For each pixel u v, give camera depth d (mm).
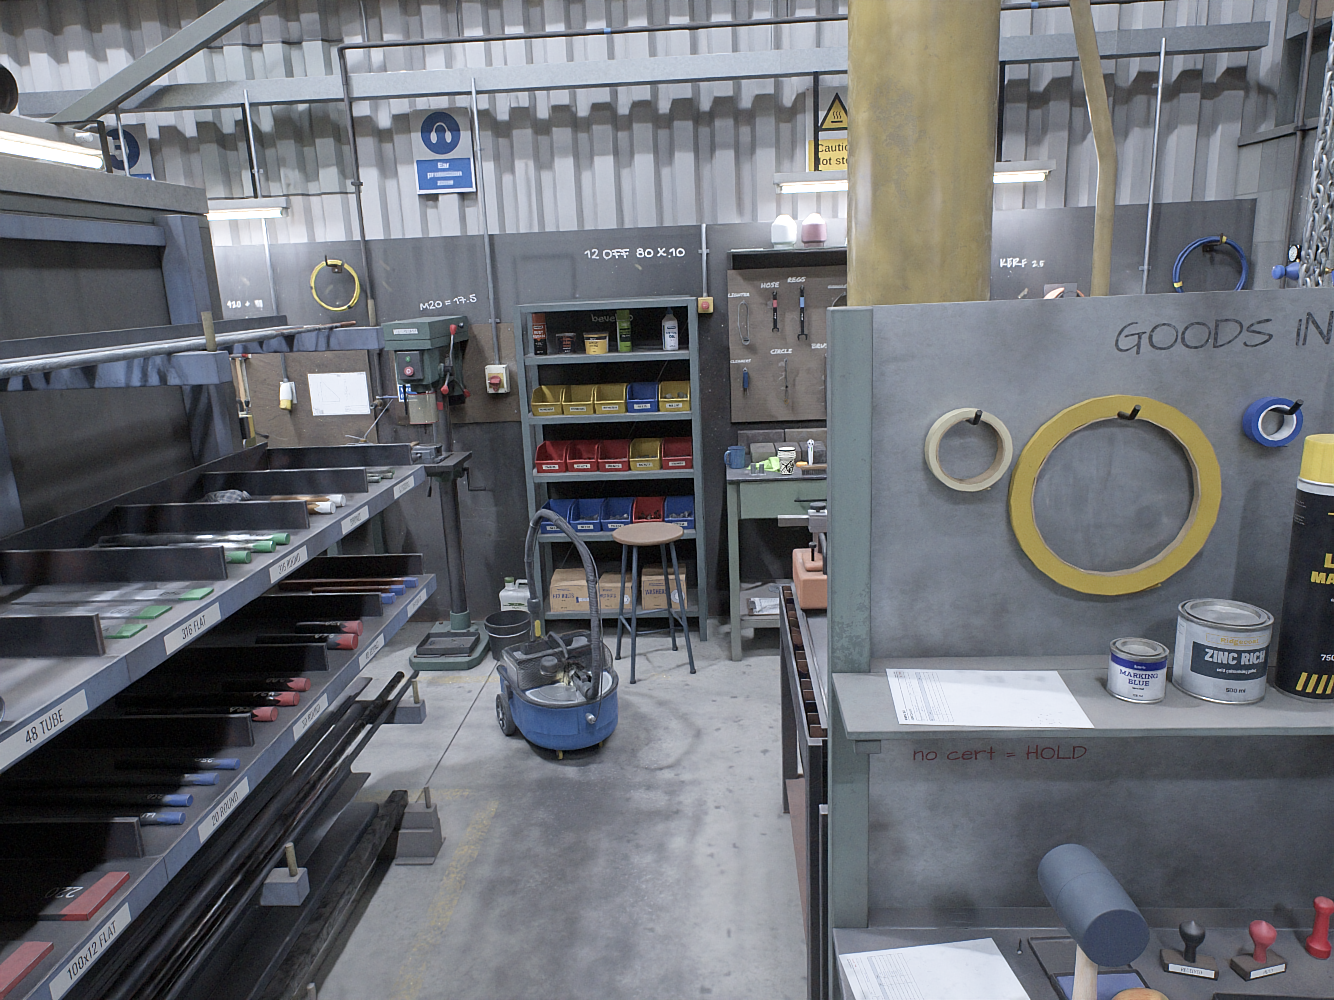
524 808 3159
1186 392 1116
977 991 1145
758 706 3828
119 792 1731
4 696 1311
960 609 1195
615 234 4430
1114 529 1160
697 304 4486
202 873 2020
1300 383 1106
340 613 2599
